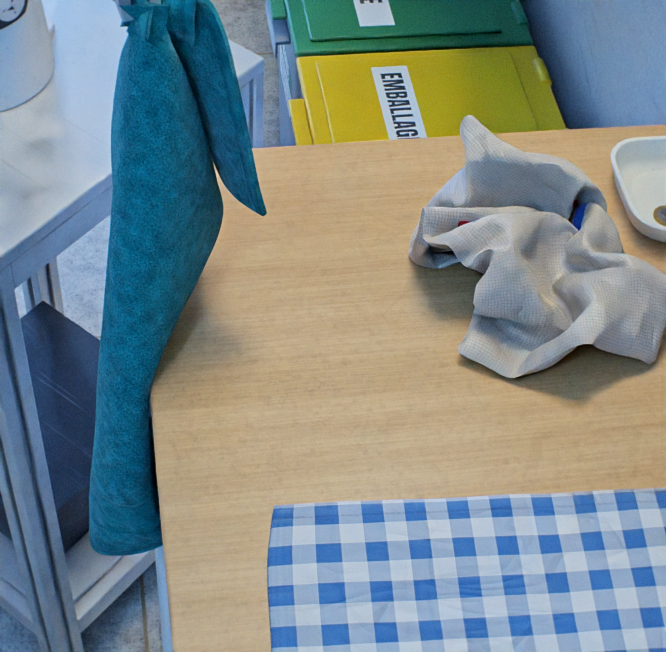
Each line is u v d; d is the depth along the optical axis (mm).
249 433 1000
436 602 916
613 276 1040
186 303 1076
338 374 1039
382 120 1883
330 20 2019
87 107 1355
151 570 1946
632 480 990
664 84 1708
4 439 1397
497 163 1095
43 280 1968
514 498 969
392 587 920
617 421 1024
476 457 997
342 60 1961
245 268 1102
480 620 908
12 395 1351
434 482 981
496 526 954
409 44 2004
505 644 898
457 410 1023
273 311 1075
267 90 2614
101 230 2361
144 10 859
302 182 1168
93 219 1316
